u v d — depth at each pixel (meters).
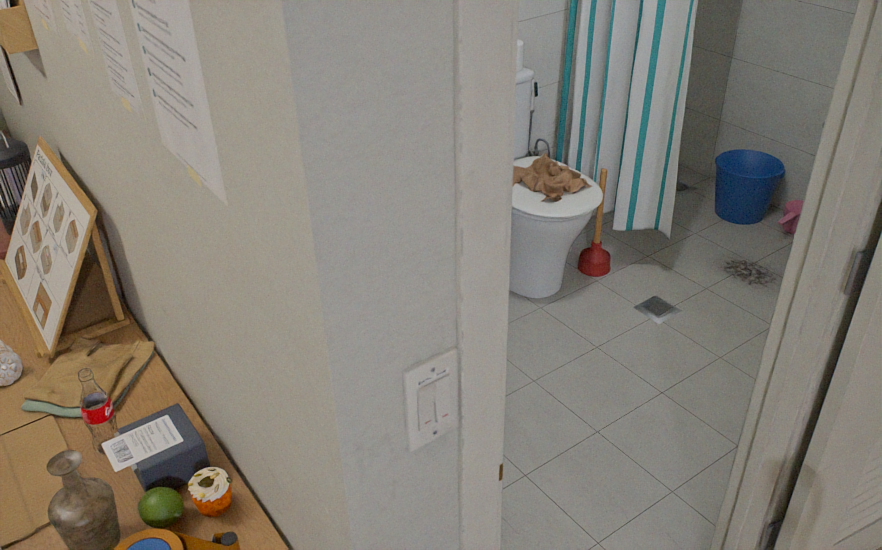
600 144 3.045
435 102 0.733
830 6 3.123
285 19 0.611
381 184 0.740
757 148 3.621
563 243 2.918
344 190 0.718
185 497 1.324
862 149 1.350
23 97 2.063
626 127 3.038
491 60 0.733
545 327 2.963
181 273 1.230
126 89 1.105
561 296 3.122
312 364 0.850
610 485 2.335
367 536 0.978
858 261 1.428
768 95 3.482
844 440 1.665
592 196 2.849
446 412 0.930
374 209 0.748
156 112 1.016
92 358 1.615
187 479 1.343
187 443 1.323
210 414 1.444
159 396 1.532
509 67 0.750
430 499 1.021
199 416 1.485
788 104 3.418
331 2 0.627
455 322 0.891
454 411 0.948
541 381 2.718
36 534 1.272
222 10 0.708
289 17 0.612
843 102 1.349
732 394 2.636
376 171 0.729
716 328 2.926
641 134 2.894
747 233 3.464
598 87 3.069
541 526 2.223
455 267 0.850
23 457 1.401
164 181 1.112
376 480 0.938
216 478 1.278
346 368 0.823
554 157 3.589
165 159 1.064
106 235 1.720
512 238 2.966
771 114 3.502
